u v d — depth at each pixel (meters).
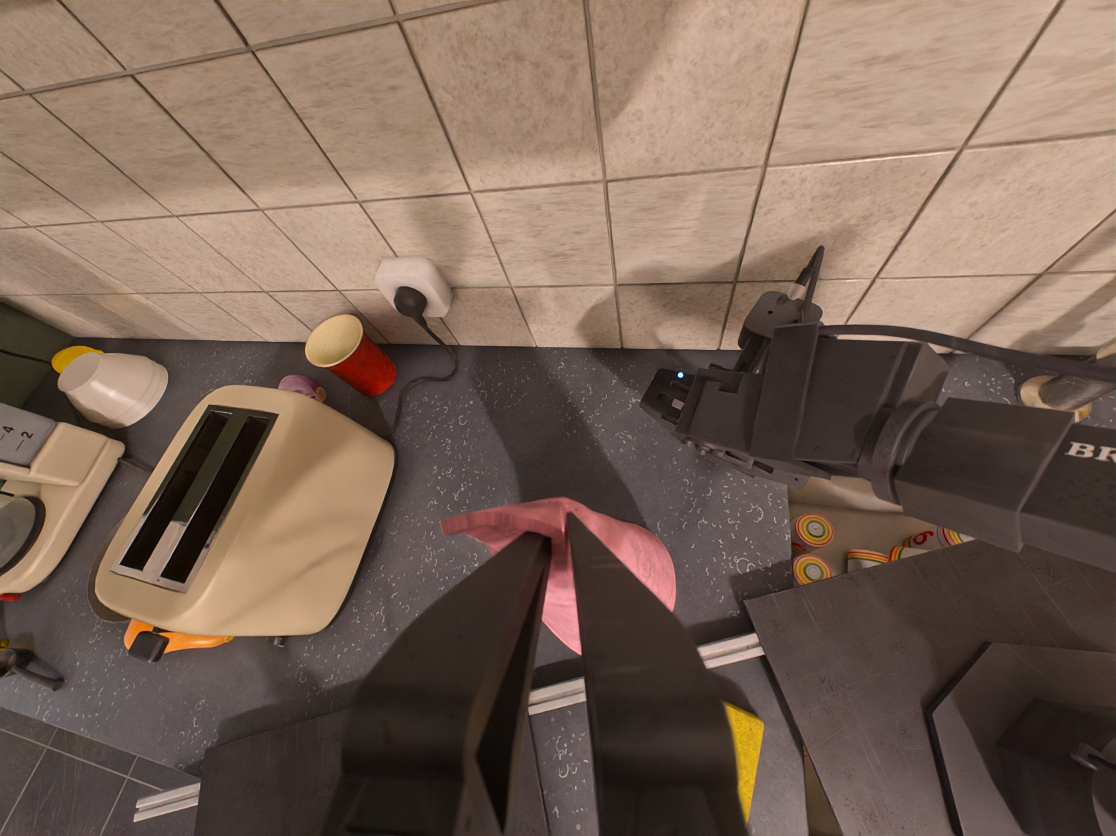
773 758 0.392
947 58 0.267
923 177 0.332
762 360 0.326
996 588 0.389
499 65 0.310
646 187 0.377
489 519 0.121
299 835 0.424
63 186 0.501
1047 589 0.382
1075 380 0.425
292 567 0.447
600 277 0.489
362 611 0.533
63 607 0.632
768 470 0.354
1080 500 0.131
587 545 0.110
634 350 0.609
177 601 0.378
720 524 0.486
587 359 0.620
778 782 0.385
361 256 0.524
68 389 0.711
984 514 0.146
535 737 0.438
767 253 0.420
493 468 0.578
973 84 0.276
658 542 0.287
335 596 0.512
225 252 0.562
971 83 0.276
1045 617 0.374
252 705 0.513
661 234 0.420
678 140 0.336
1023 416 0.153
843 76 0.283
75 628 0.612
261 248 0.542
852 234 0.387
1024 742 0.324
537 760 0.430
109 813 1.366
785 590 0.423
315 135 0.385
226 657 0.546
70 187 0.500
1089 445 0.139
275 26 0.312
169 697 0.540
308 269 0.566
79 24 0.335
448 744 0.061
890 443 0.167
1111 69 0.260
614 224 0.419
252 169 0.432
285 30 0.313
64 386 0.717
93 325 0.846
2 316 0.823
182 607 0.374
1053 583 0.383
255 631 0.435
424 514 0.571
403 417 0.647
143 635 0.402
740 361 0.336
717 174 0.356
